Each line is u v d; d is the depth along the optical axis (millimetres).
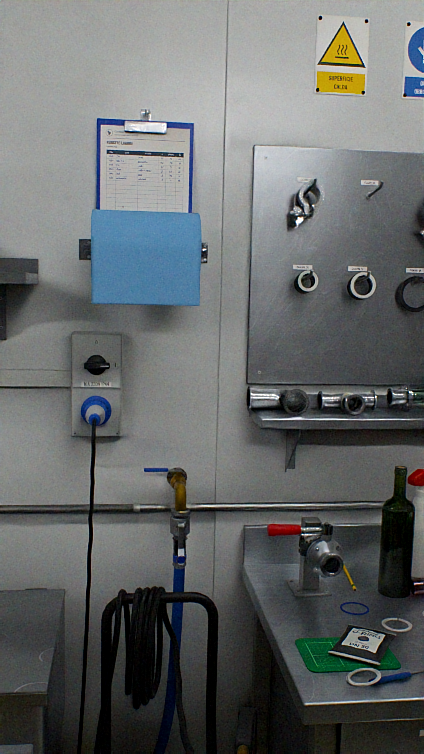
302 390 1768
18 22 1710
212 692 1709
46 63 1728
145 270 1626
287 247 1834
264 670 1891
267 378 1870
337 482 1945
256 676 1891
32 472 1847
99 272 1615
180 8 1748
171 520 1760
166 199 1791
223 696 1984
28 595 1747
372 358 1896
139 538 1901
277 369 1871
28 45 1719
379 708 1289
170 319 1839
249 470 1912
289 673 1380
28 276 1590
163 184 1785
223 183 1814
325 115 1820
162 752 1869
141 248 1620
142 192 1782
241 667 1980
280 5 1774
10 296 1786
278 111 1805
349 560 1934
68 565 1888
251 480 1916
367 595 1729
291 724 1663
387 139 1845
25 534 1865
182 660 1957
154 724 1971
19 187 1756
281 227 1826
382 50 1816
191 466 1893
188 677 1965
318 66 1799
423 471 1825
